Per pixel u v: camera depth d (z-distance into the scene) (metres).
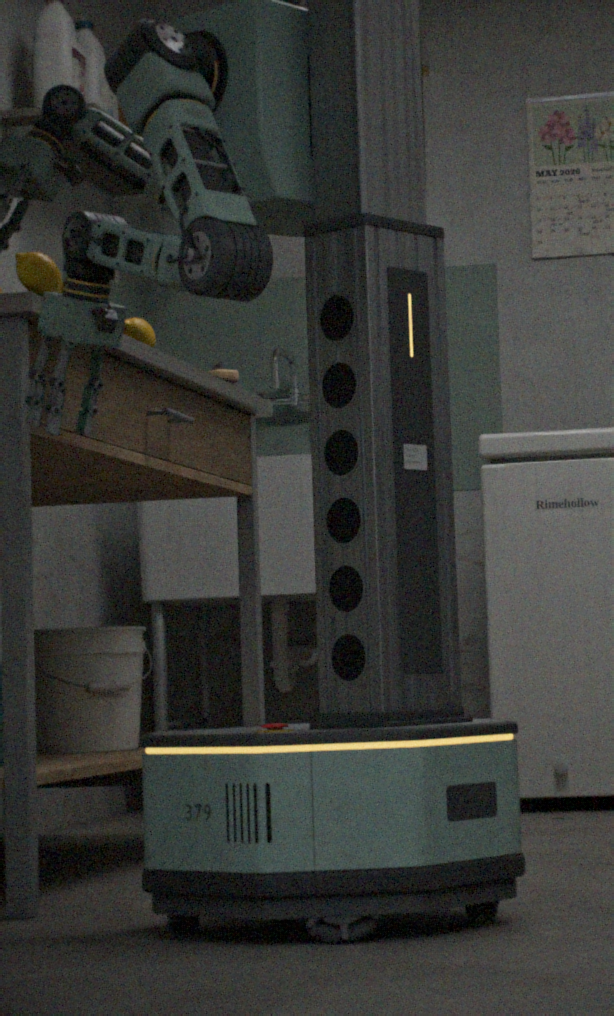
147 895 3.562
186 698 6.139
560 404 6.032
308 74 3.081
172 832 2.892
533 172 6.100
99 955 2.804
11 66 5.317
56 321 3.079
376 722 2.883
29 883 3.278
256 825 2.798
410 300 3.008
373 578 2.914
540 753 5.215
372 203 2.995
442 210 6.142
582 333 6.040
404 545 2.951
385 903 2.807
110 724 4.358
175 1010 2.315
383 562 2.919
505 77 6.147
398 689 2.917
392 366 2.968
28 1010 2.354
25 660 3.312
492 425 6.057
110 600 5.834
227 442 4.540
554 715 5.218
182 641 6.156
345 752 2.815
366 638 2.916
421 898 2.814
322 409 2.988
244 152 3.022
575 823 4.826
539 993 2.341
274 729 2.866
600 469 5.254
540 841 4.366
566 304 6.056
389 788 2.814
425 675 2.961
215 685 6.128
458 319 6.102
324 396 2.987
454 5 6.192
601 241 6.047
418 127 3.084
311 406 3.001
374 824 2.808
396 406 2.965
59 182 3.571
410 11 3.095
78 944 2.930
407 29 3.086
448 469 3.038
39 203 5.458
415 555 2.965
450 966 2.579
